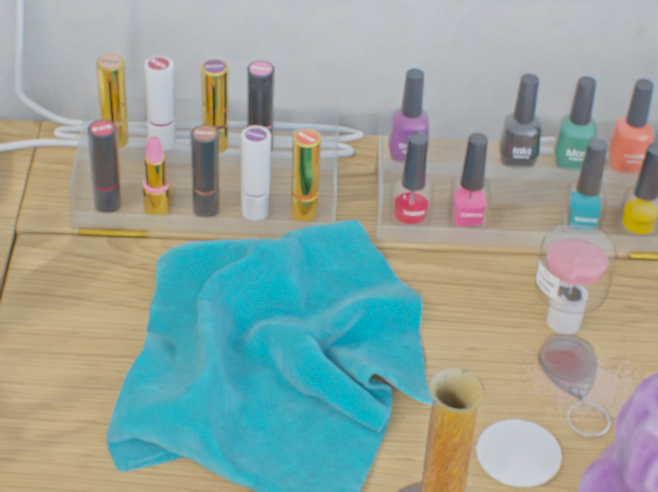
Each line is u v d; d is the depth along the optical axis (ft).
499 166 3.831
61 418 3.161
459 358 3.335
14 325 3.353
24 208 3.640
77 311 3.393
